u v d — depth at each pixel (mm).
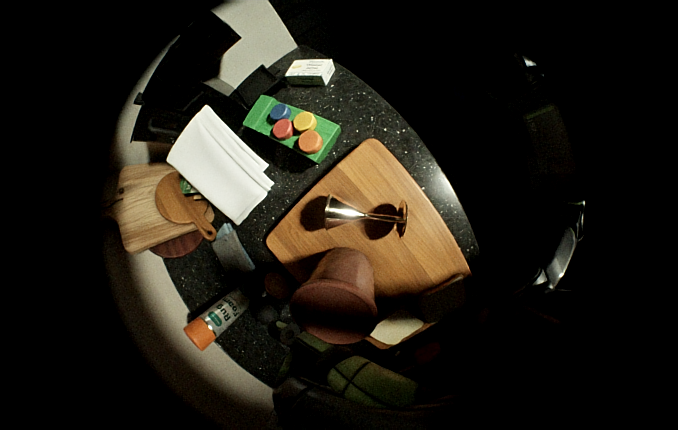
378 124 264
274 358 281
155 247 161
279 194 315
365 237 265
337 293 153
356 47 922
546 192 129
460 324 301
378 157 242
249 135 305
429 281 260
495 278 1080
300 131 212
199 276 262
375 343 303
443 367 339
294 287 346
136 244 99
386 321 273
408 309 265
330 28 467
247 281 338
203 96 138
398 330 274
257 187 270
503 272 1051
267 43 180
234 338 238
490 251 1062
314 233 278
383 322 275
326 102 269
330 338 167
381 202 253
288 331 75
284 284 321
